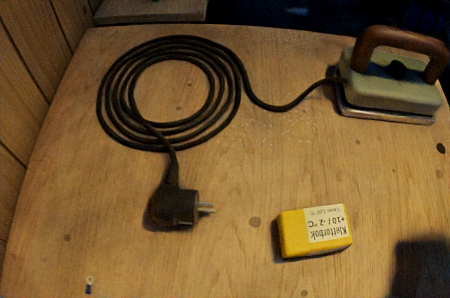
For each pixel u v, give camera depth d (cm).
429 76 37.2
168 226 34.2
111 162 38.2
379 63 39.8
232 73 45.1
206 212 33.9
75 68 46.8
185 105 42.3
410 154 38.2
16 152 35.6
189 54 46.5
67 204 35.4
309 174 37.1
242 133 40.0
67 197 35.8
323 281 30.7
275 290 30.5
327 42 48.8
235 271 31.6
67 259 31.9
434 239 32.0
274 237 33.4
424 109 37.9
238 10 194.4
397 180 36.3
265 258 32.3
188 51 46.7
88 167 37.9
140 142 39.4
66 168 37.8
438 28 167.0
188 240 33.4
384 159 37.9
